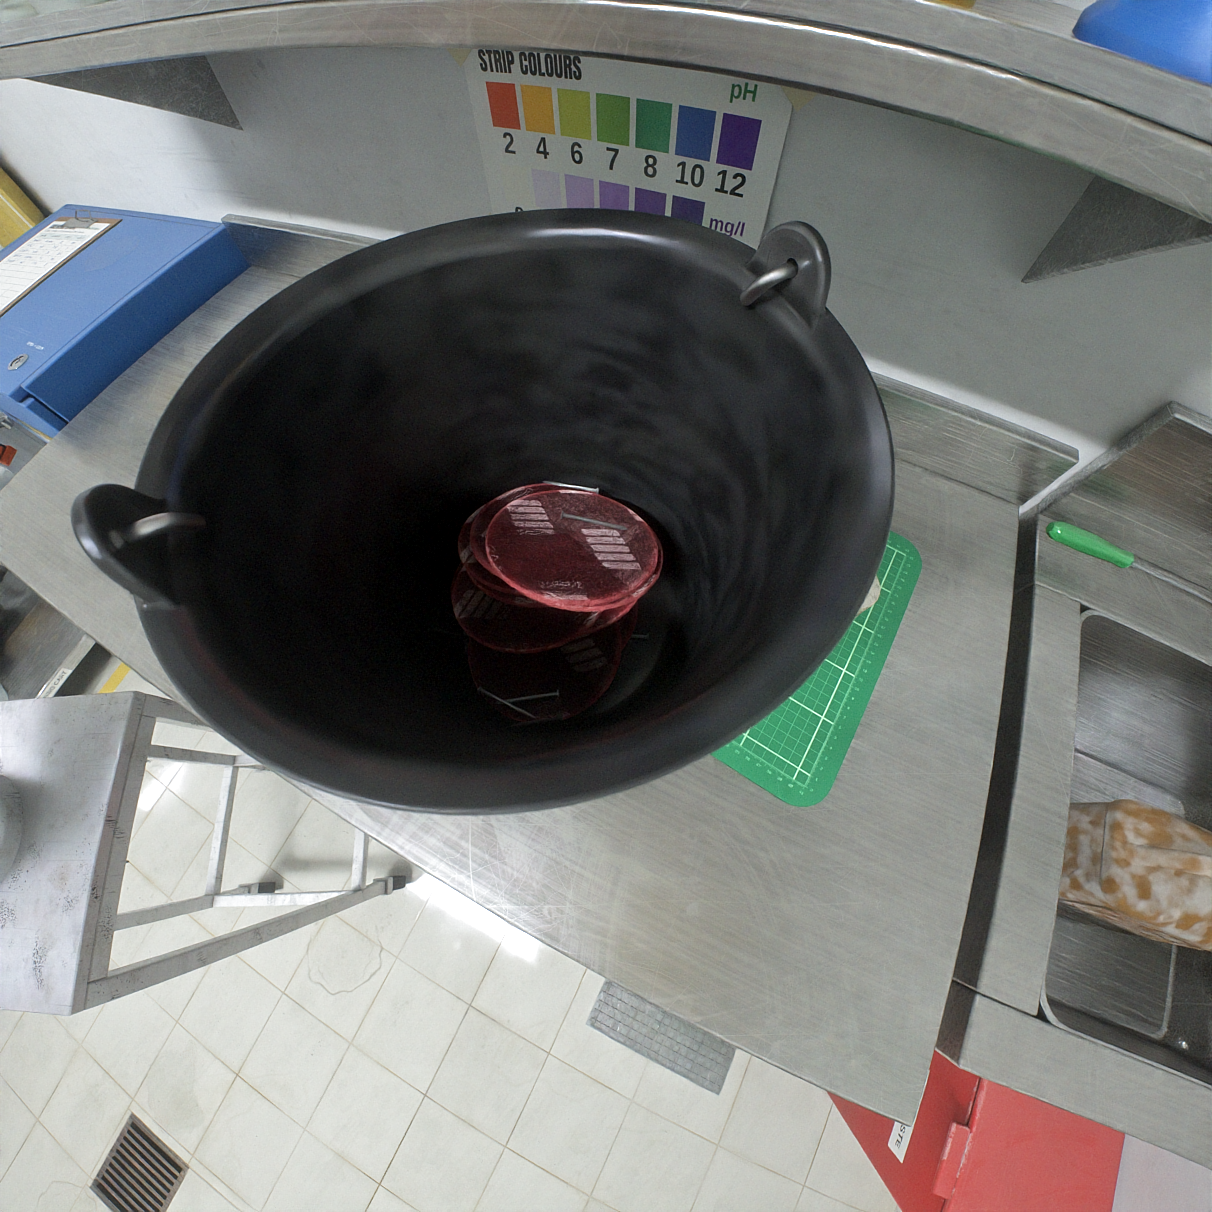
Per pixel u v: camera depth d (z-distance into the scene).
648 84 0.321
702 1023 0.300
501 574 0.293
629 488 0.388
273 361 0.215
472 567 0.336
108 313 0.571
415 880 1.078
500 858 0.347
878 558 0.144
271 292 0.662
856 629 0.412
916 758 0.368
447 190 0.477
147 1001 0.962
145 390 0.582
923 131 0.277
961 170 0.285
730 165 0.348
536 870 0.343
